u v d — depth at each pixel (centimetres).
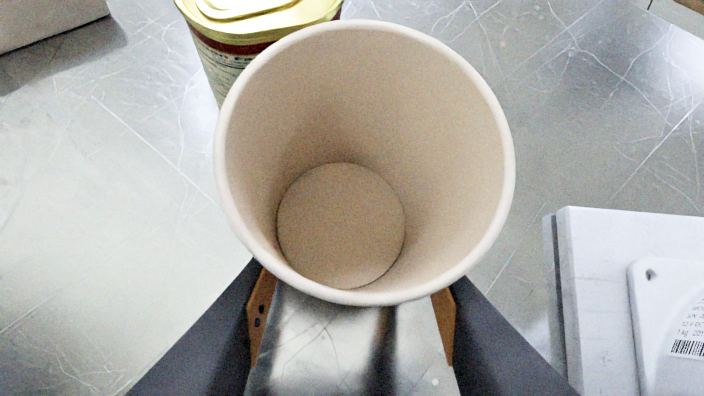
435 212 17.5
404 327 20.4
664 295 20.4
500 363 10.2
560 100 24.5
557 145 23.8
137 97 22.1
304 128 17.7
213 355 10.5
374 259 20.4
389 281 16.7
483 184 13.8
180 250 20.4
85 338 19.0
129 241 20.3
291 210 20.6
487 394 9.9
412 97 15.8
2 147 20.8
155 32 23.2
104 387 18.6
